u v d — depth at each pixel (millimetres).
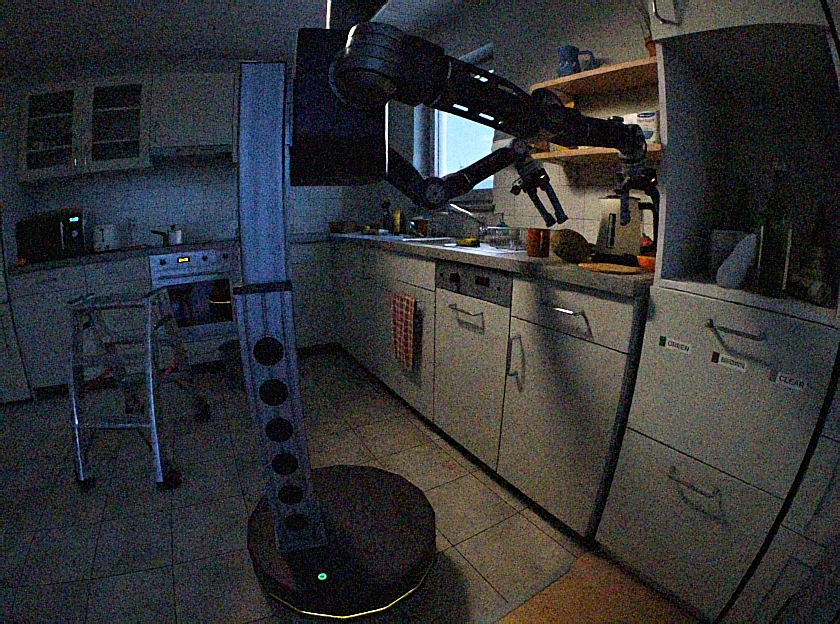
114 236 2115
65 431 1582
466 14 2004
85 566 855
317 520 848
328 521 949
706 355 721
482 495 1420
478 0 1861
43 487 1143
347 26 671
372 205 3465
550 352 1120
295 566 786
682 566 759
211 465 1521
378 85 517
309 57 560
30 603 637
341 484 1109
